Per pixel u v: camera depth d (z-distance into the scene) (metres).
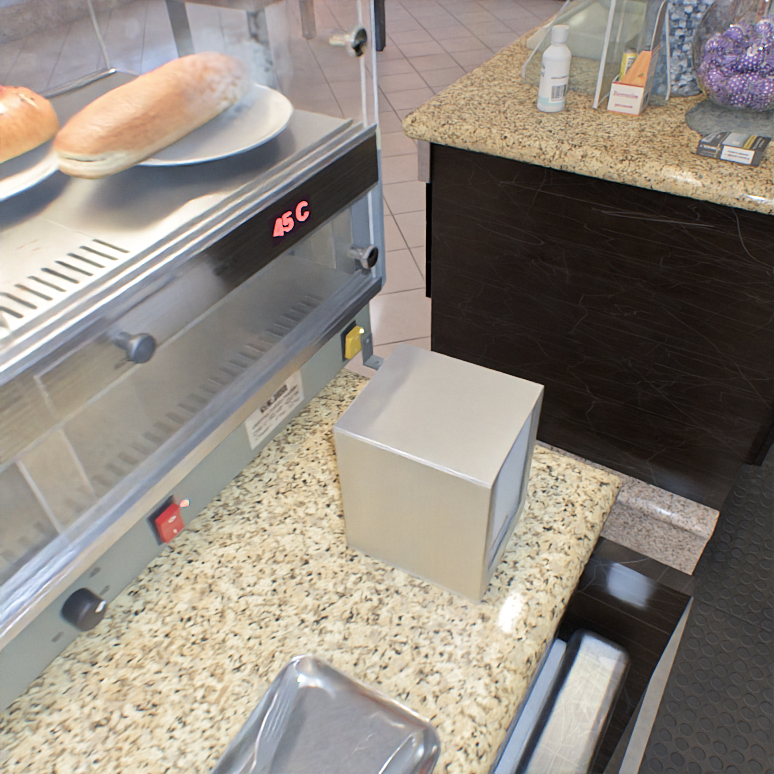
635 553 0.562
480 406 0.450
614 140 1.061
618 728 0.713
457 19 5.401
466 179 1.224
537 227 1.204
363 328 0.667
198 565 0.526
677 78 1.153
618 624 0.605
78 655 0.476
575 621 0.638
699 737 1.316
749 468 1.795
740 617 1.492
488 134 1.107
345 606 0.495
